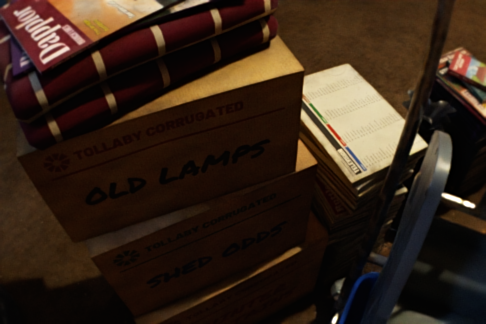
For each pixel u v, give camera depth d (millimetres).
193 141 533
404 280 498
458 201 594
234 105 510
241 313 963
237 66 516
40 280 1166
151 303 767
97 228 588
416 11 2027
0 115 1645
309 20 1961
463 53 1185
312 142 845
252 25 505
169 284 743
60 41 403
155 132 497
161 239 626
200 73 510
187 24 442
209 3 446
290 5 2055
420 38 1865
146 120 476
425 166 583
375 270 1158
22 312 1097
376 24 1937
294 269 927
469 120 1071
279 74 503
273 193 676
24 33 424
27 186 1395
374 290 683
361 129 837
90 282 1165
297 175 670
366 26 1925
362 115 861
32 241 1253
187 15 444
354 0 2087
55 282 1163
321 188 919
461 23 1970
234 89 491
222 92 487
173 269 709
